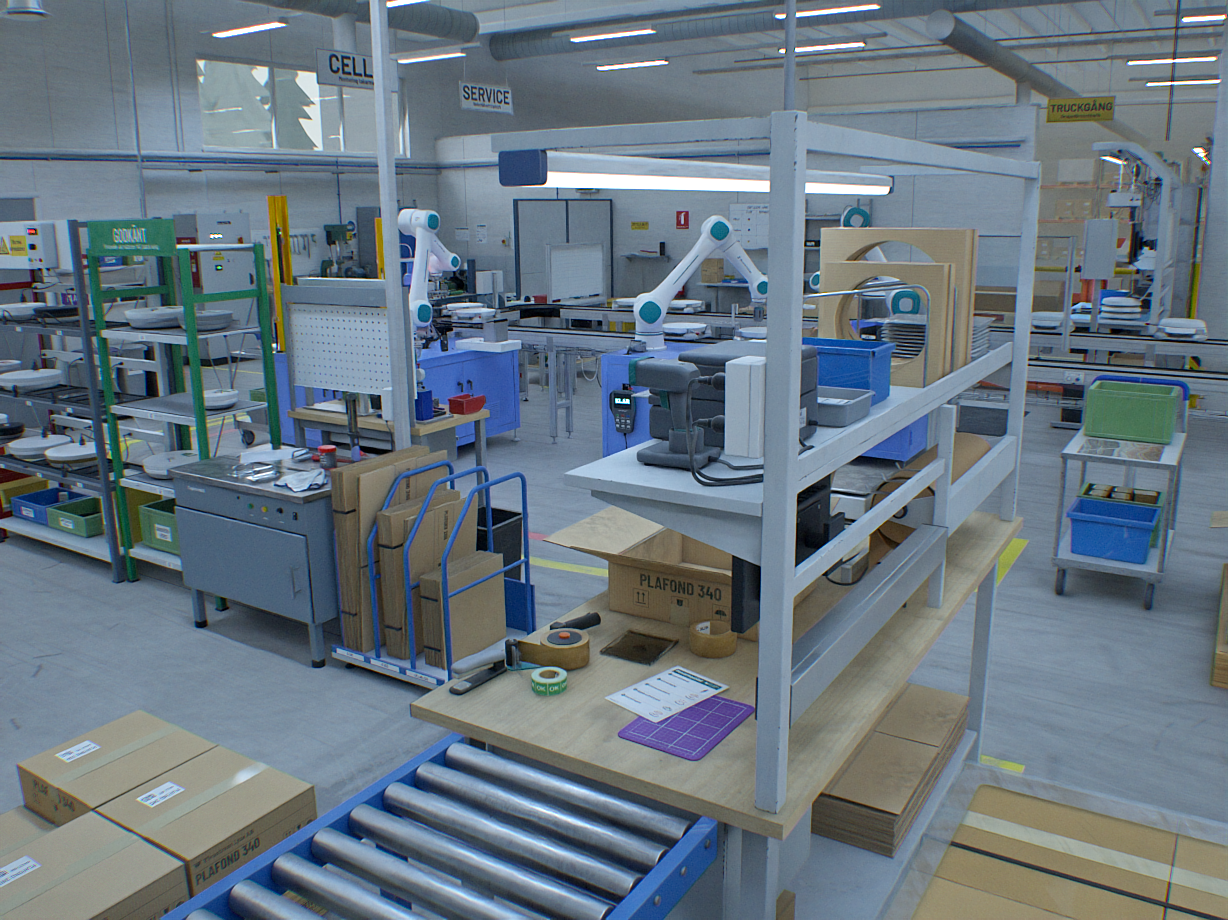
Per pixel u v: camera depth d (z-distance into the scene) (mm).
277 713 3839
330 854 1563
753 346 1908
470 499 3901
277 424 5000
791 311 1431
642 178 1891
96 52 11387
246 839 2463
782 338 1447
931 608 2448
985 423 8759
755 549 1561
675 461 1705
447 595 3849
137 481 5050
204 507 4409
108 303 9610
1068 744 3527
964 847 1732
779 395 1467
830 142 1494
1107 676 4034
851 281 2491
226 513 4330
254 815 2501
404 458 4295
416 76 15762
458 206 16305
